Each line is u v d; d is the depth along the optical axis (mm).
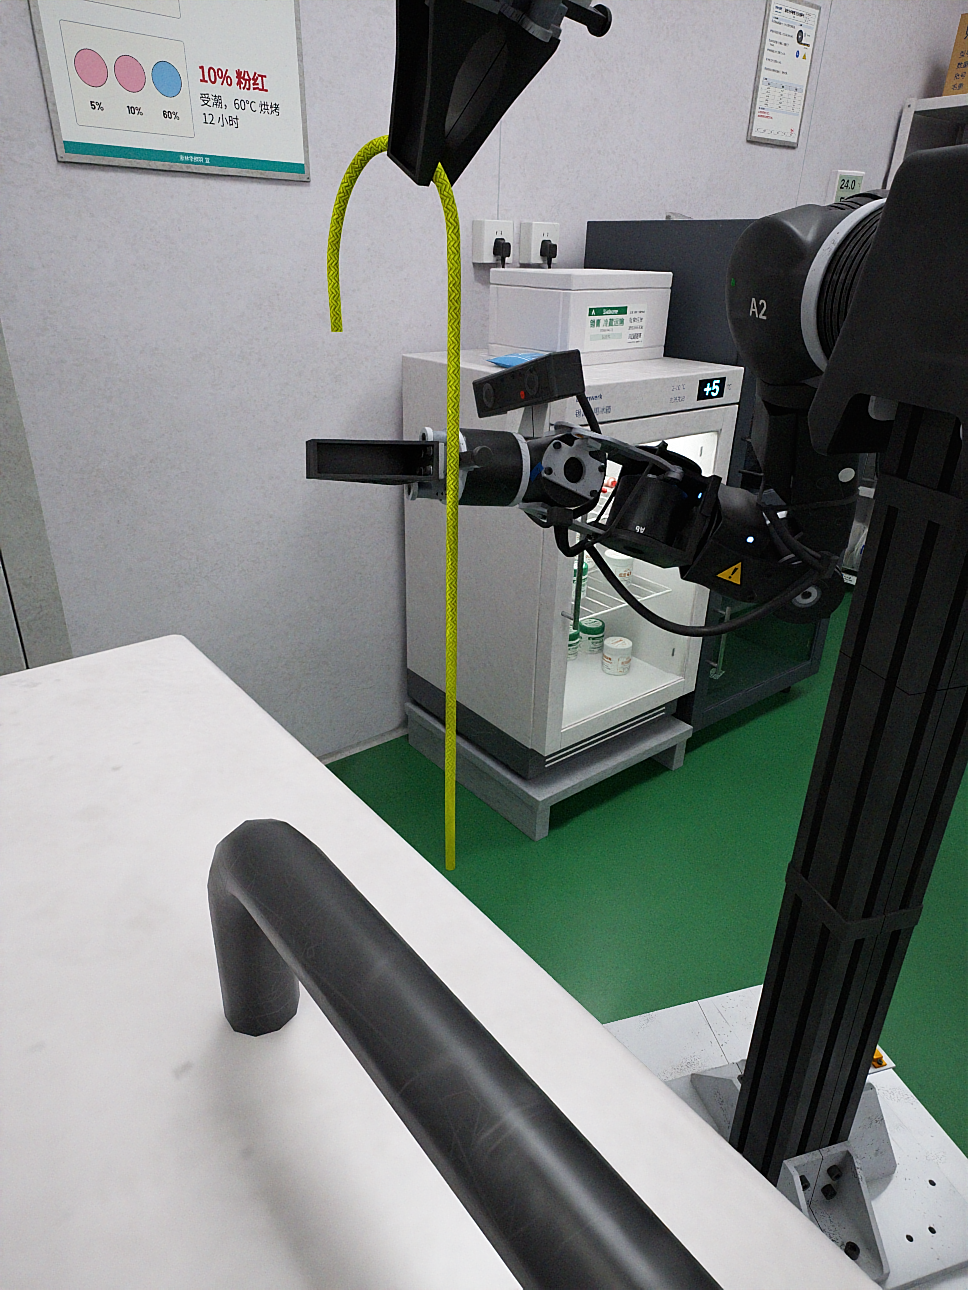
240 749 188
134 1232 97
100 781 176
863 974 585
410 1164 105
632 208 2120
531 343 1696
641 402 1558
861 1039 631
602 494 2063
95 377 1487
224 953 115
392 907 144
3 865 152
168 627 1736
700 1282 60
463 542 1788
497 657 1796
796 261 507
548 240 1932
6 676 216
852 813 539
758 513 659
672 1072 813
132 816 165
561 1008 126
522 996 128
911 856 545
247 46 1450
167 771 180
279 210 1584
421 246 1792
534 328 1679
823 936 589
